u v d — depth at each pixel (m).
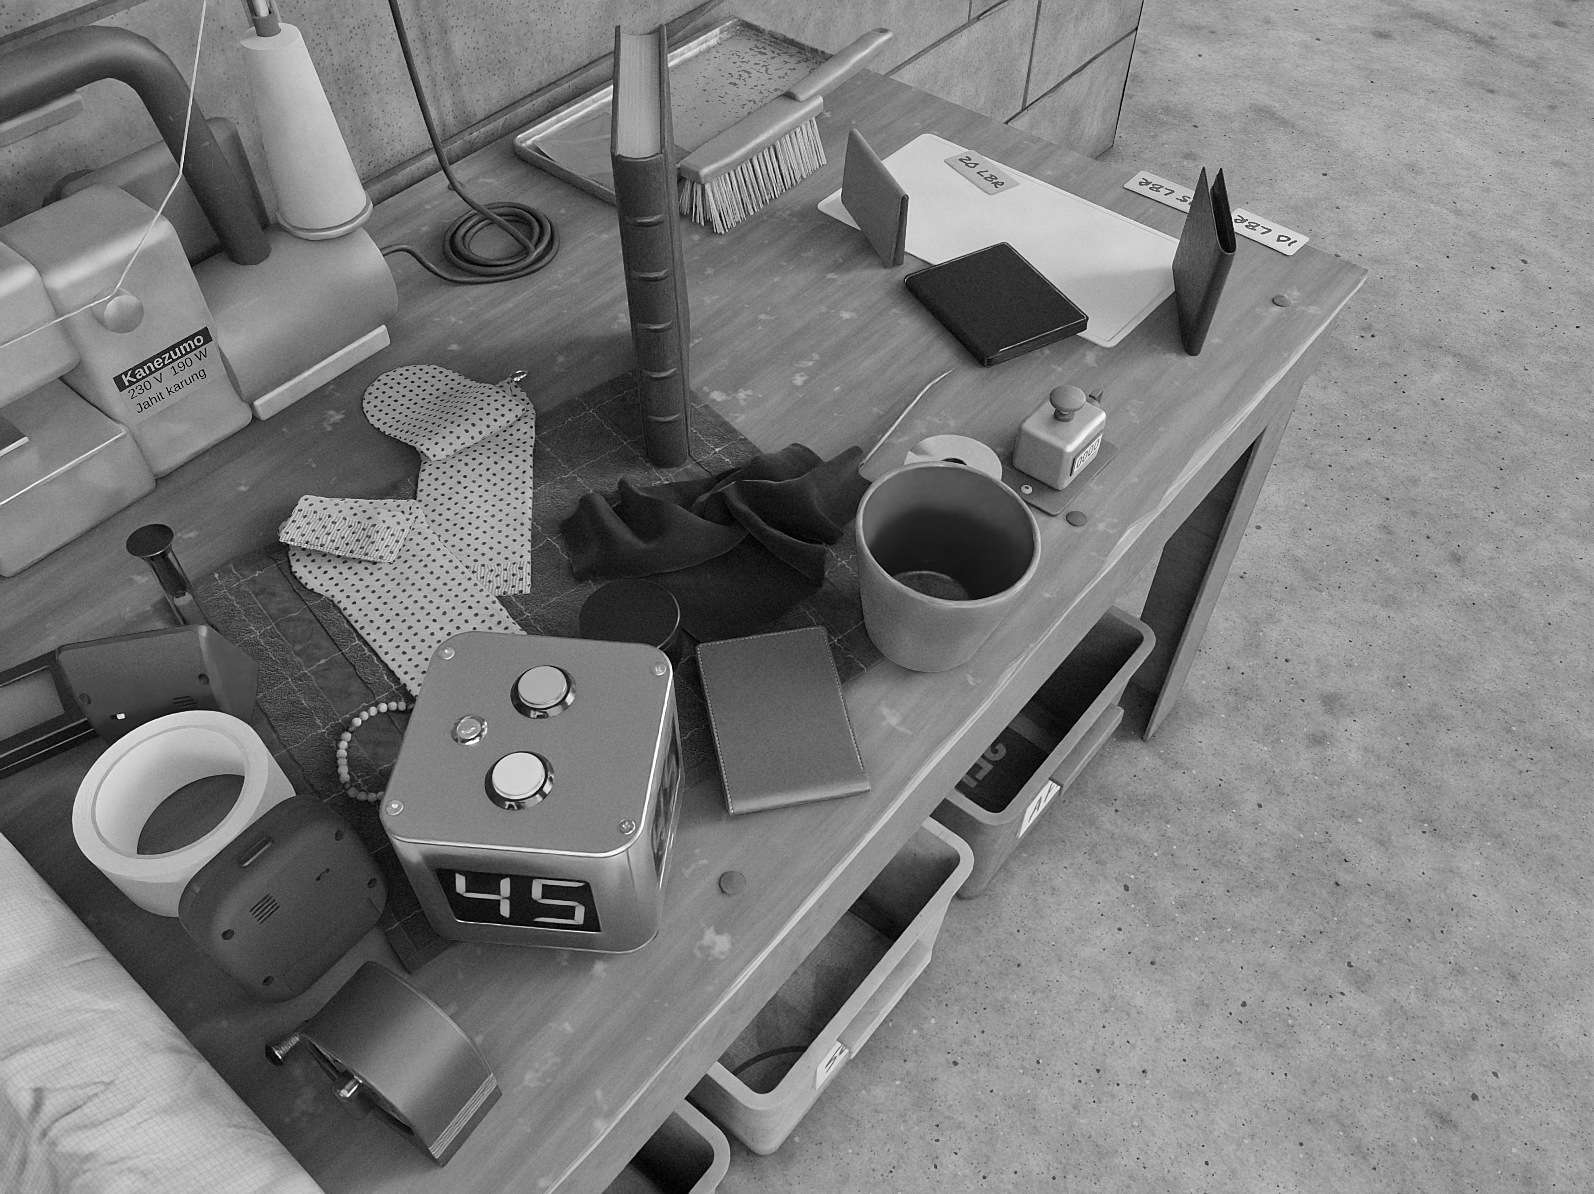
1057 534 0.869
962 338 0.992
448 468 0.893
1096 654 1.435
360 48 1.053
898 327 1.014
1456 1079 1.270
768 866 0.704
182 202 0.885
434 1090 0.560
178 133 0.805
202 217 0.902
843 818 0.724
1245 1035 1.297
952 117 1.224
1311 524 1.765
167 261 0.811
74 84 0.741
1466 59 2.632
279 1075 0.627
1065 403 0.857
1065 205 1.125
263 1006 0.650
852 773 0.730
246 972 0.612
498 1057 0.634
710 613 0.813
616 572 0.824
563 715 0.630
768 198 1.128
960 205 1.123
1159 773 1.499
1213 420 0.946
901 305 1.032
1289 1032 1.299
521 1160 0.602
